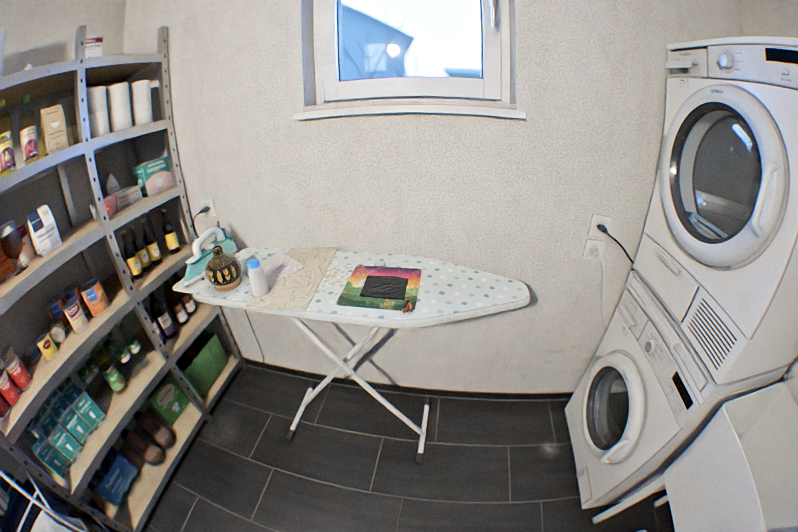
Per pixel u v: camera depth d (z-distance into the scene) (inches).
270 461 45.85
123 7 25.32
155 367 40.21
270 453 47.40
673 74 20.60
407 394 61.49
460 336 51.68
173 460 38.70
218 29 30.52
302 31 30.94
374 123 36.38
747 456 14.26
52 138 18.47
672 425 21.14
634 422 27.30
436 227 42.39
